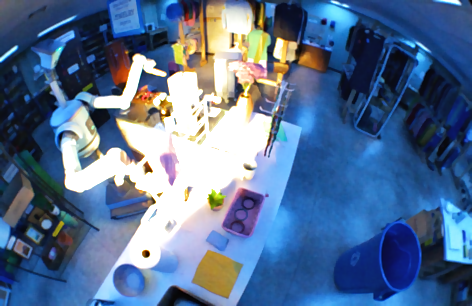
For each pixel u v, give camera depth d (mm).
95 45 4203
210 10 4039
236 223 899
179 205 968
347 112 2921
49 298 864
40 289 884
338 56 4532
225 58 2651
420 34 1180
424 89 2167
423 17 512
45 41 494
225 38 4633
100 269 1346
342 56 4453
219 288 681
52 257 1126
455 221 665
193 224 898
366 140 2690
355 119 3108
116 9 908
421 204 1717
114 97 1158
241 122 1370
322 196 1991
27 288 769
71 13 1664
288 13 2084
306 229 1732
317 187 2078
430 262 705
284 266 1486
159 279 693
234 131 1371
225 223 882
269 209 956
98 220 1728
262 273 1453
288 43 2711
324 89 3890
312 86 3936
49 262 1084
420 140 2354
